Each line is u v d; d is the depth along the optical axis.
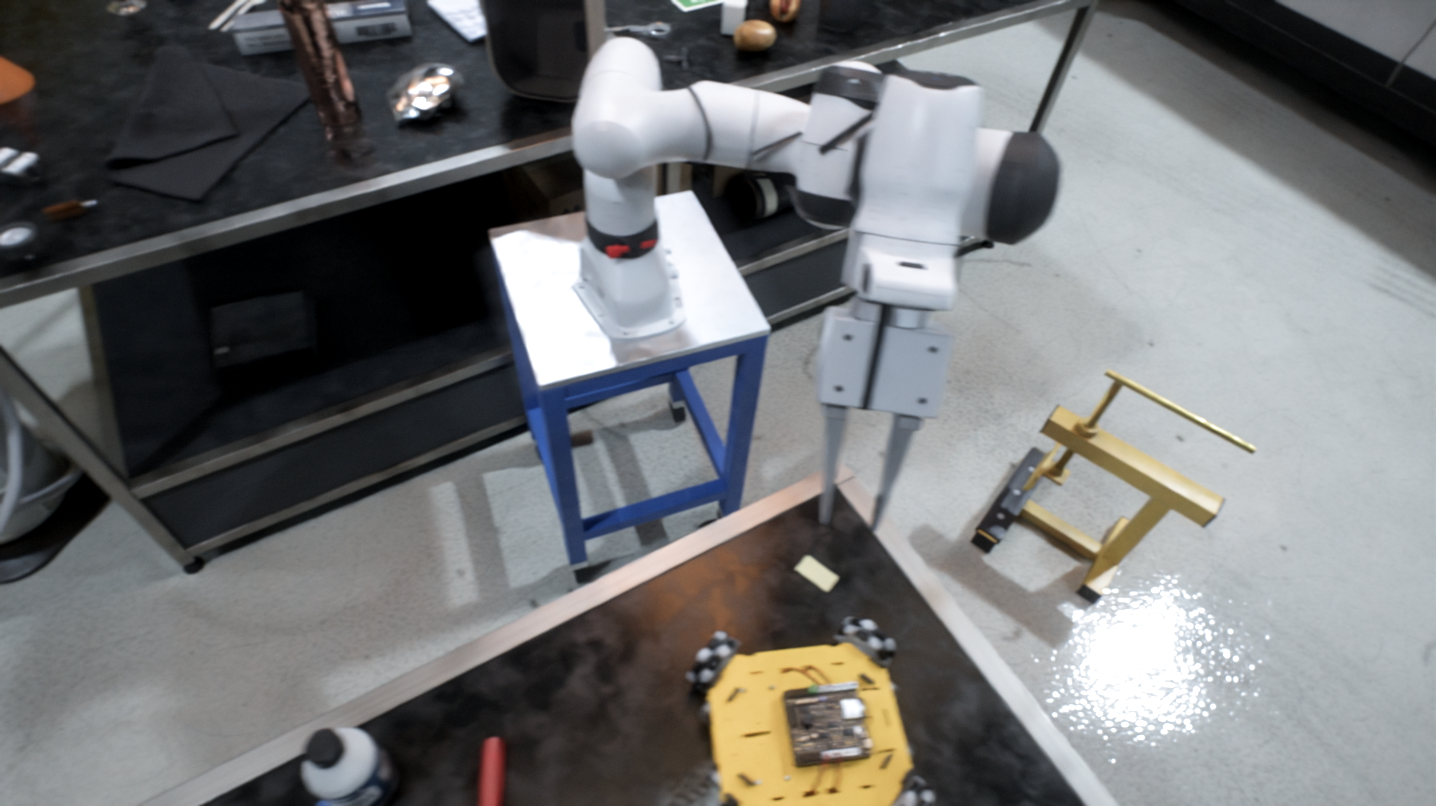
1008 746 0.863
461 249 2.012
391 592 1.786
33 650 1.663
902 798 0.770
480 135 1.475
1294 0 2.976
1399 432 2.252
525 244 1.469
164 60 1.523
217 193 1.333
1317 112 3.280
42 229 1.256
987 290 2.507
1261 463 2.155
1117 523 1.964
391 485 1.952
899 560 0.992
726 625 0.927
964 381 2.270
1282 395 2.311
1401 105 2.851
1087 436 1.719
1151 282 2.576
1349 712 1.751
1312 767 1.674
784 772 0.788
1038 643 1.804
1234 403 2.281
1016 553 1.942
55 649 1.666
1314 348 2.437
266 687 1.645
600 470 2.015
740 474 1.723
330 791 0.712
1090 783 0.845
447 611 1.767
